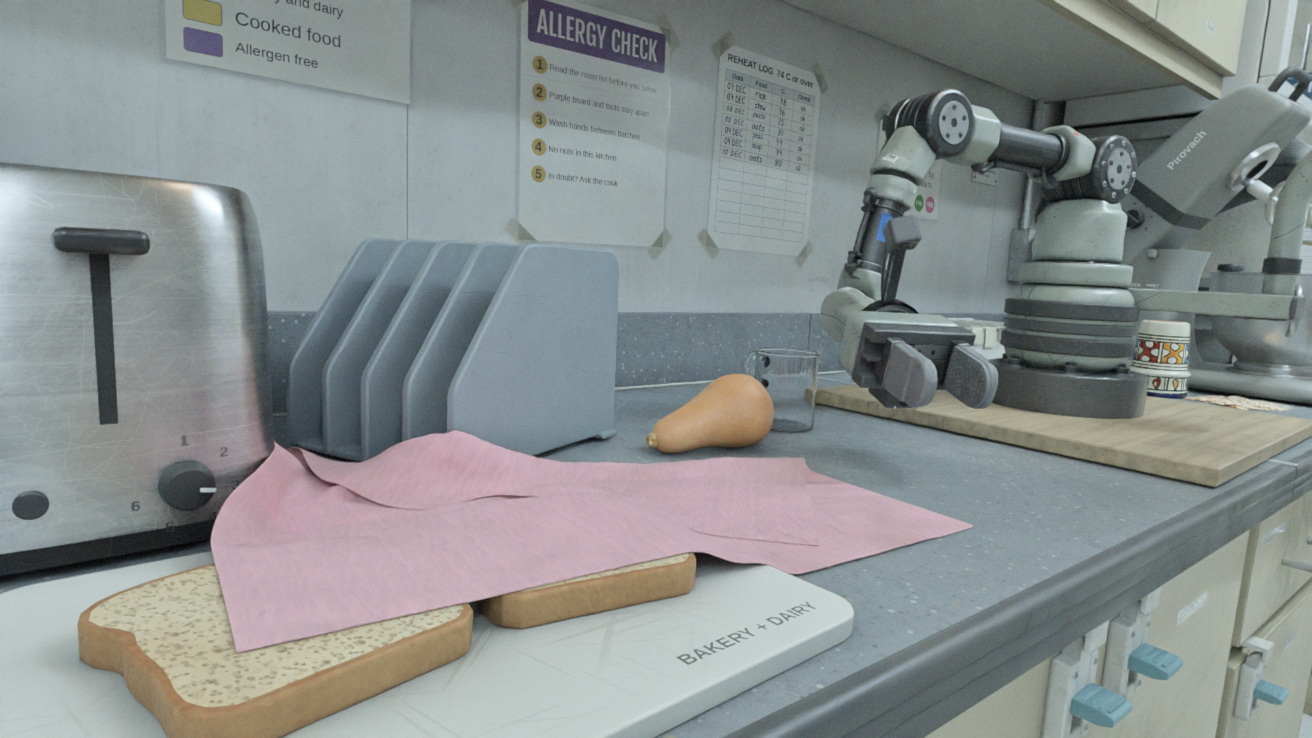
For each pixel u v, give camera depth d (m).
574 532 0.361
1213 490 0.604
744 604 0.328
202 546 0.390
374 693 0.245
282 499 0.460
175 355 0.363
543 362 0.577
